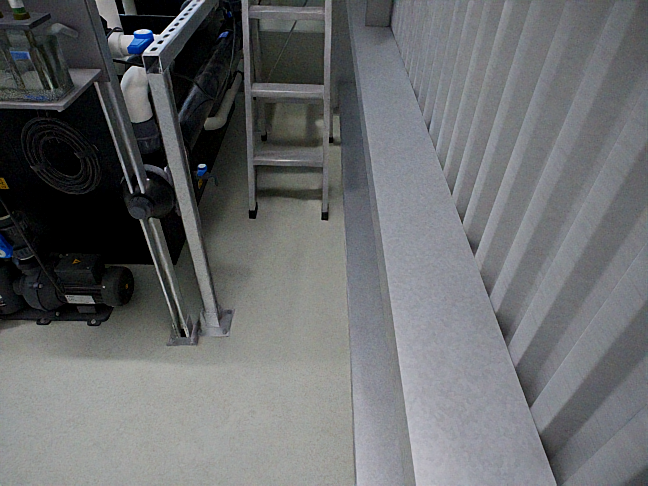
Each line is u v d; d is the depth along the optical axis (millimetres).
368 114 1096
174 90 1809
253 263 1904
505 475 457
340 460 1291
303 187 2352
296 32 2988
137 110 1116
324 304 1740
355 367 1301
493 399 522
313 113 3035
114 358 1530
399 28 1503
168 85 1054
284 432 1349
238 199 2255
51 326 1625
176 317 1566
